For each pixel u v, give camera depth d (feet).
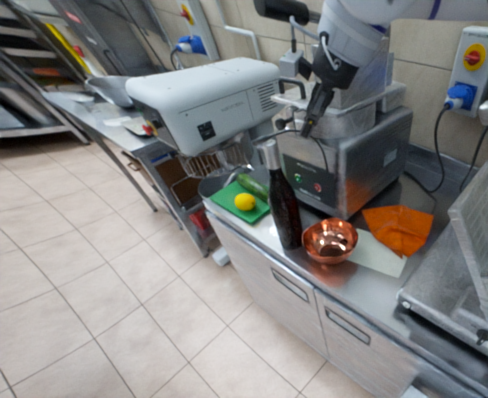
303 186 2.562
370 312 2.104
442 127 2.938
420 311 1.944
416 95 2.855
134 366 4.481
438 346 1.934
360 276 2.315
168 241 6.464
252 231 2.635
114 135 4.057
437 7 0.806
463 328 1.785
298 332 4.089
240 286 5.654
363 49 1.179
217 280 5.736
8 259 6.001
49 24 7.554
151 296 5.427
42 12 6.800
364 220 2.748
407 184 3.163
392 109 2.488
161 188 4.443
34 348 4.685
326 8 1.091
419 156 3.324
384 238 2.568
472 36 2.045
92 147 9.582
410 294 1.944
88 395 4.180
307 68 1.315
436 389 2.191
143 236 6.575
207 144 3.254
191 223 5.461
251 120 3.588
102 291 5.475
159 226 6.818
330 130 1.994
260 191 2.804
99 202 7.469
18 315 5.104
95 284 5.589
